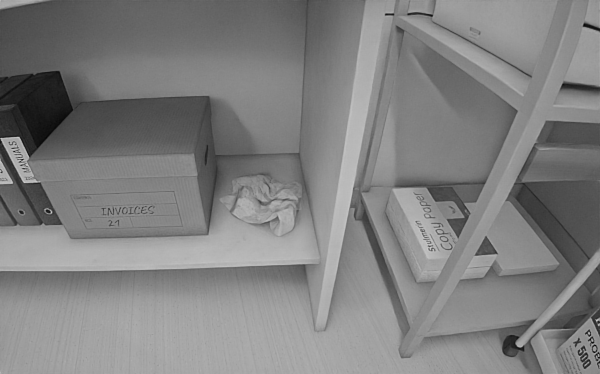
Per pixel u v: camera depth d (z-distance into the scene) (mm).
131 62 965
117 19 883
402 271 941
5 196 836
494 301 854
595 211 989
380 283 1084
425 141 1193
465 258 609
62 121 847
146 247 850
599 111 411
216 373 864
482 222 547
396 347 914
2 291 1045
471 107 1108
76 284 1079
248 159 1167
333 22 591
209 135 964
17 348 893
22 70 950
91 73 977
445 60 1000
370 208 1152
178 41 935
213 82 1021
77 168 721
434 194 1046
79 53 935
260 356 901
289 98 1066
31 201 852
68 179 739
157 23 899
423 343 920
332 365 879
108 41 920
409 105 1098
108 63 962
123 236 871
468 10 632
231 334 951
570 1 321
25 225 908
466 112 1120
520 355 872
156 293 1057
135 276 1109
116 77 991
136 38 921
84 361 877
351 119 523
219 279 1100
